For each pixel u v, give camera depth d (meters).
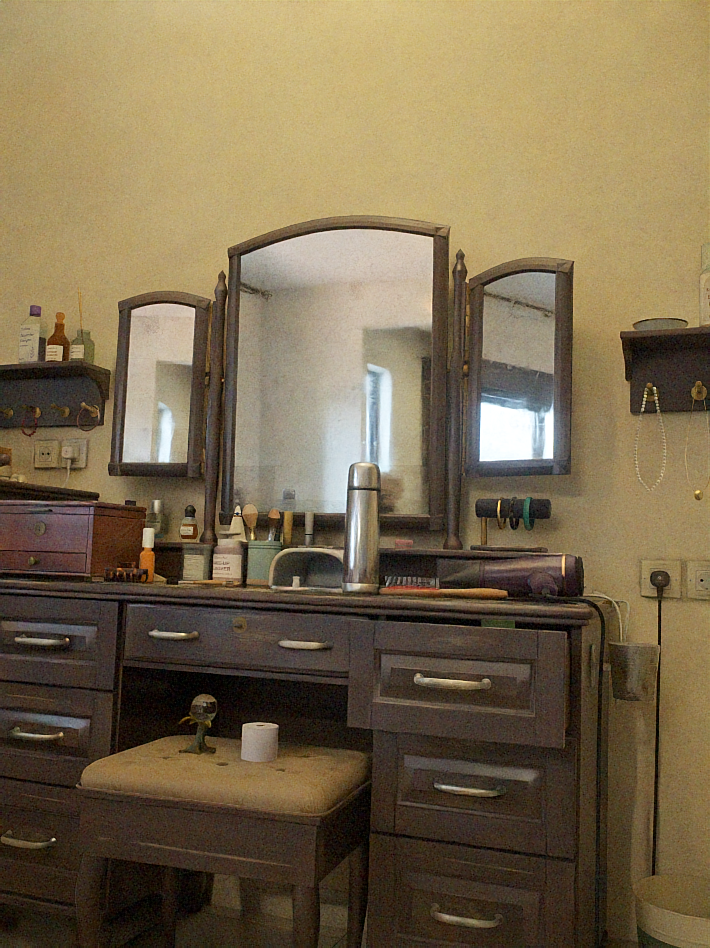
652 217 2.028
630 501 1.984
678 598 1.926
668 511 1.955
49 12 2.705
